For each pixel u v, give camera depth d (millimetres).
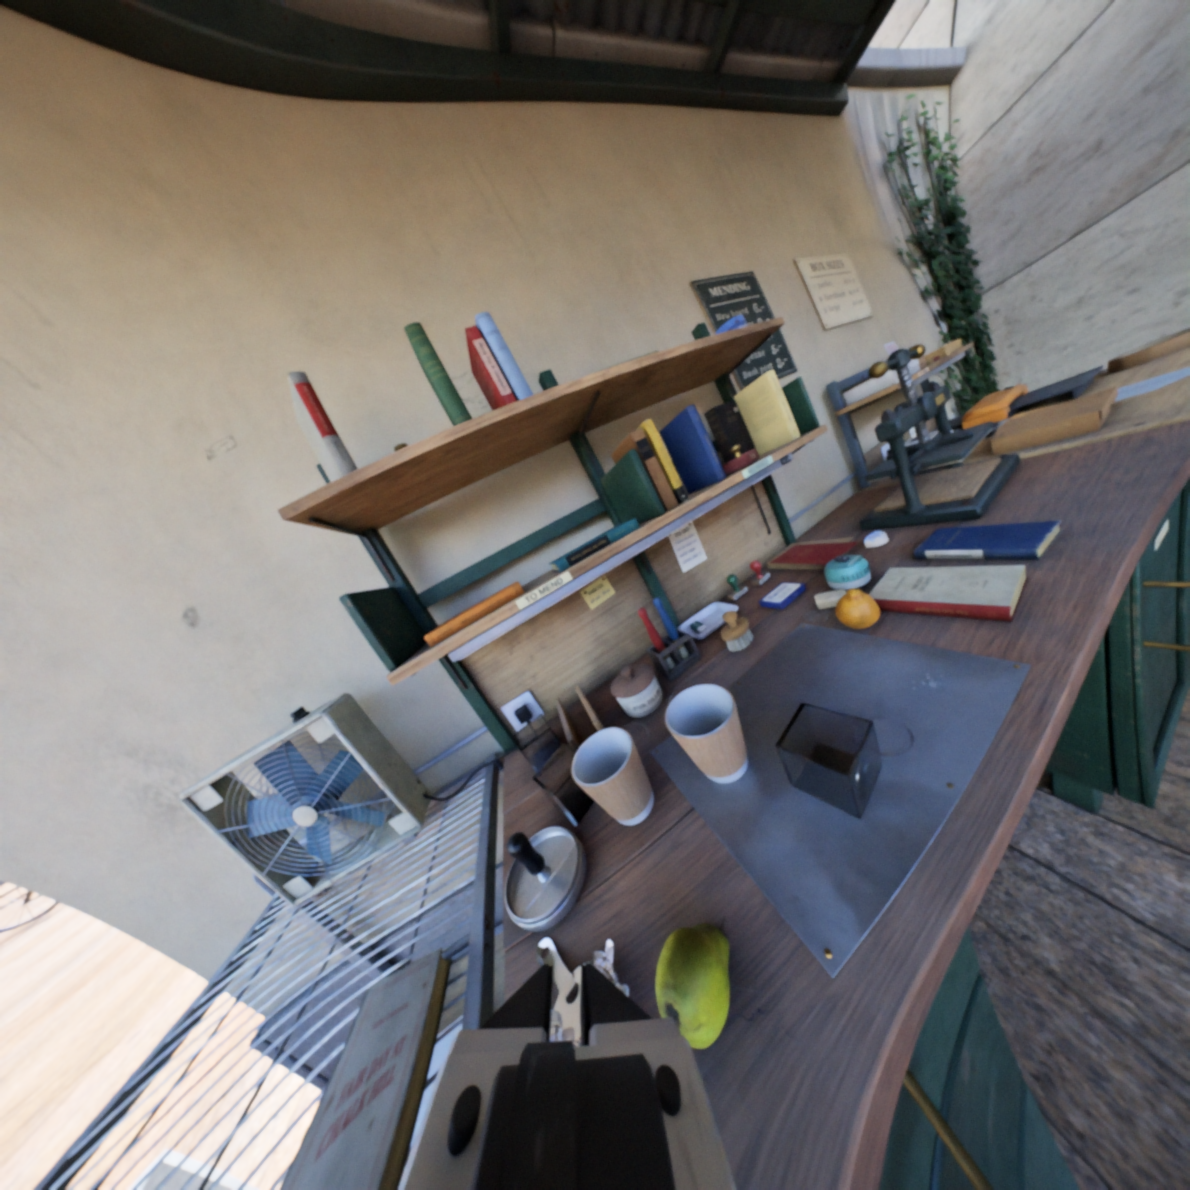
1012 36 1298
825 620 559
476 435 474
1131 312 1314
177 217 493
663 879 301
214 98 507
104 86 472
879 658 413
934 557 527
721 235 923
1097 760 509
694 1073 53
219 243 513
